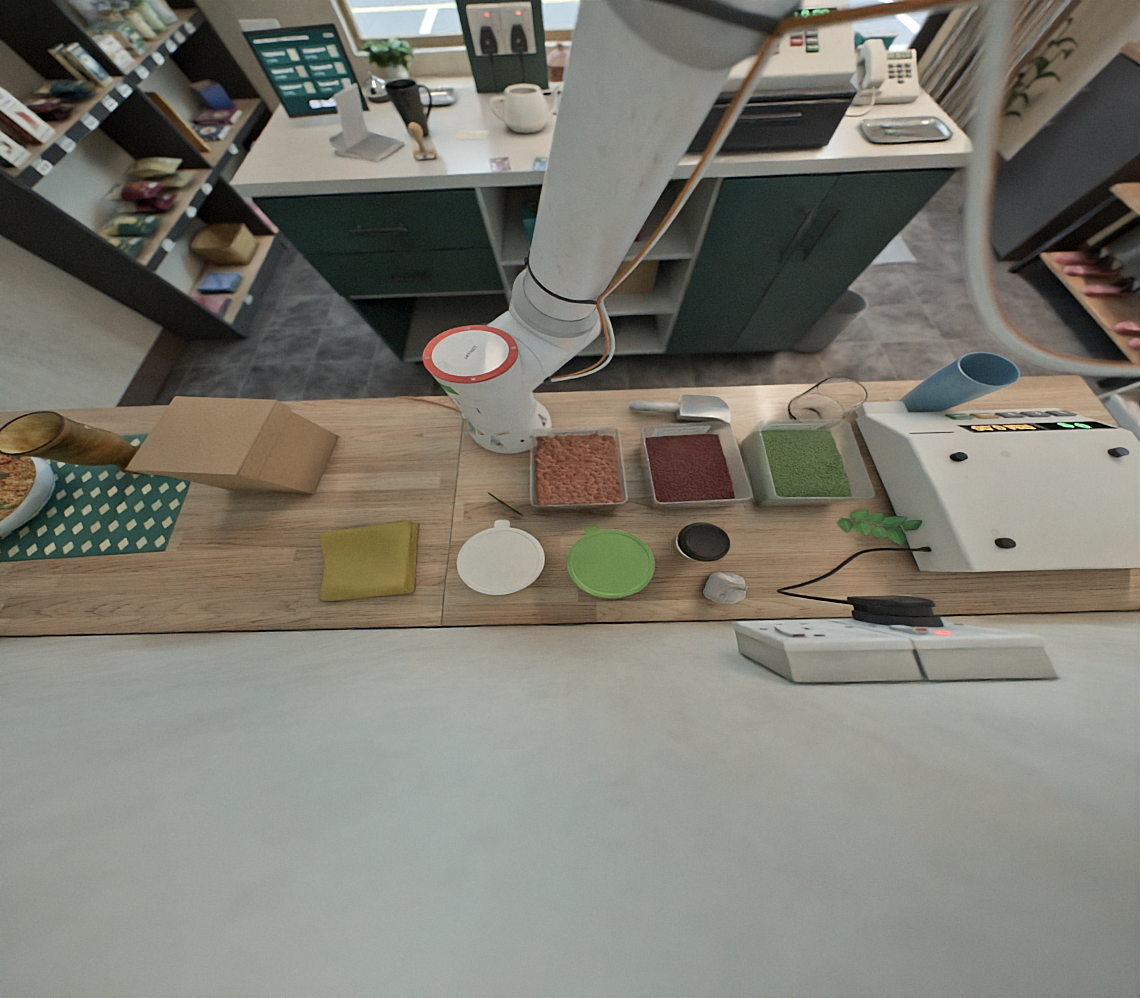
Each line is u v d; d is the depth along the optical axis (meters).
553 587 0.488
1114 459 0.454
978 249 0.120
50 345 1.394
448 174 0.881
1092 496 0.435
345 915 0.078
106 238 1.441
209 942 0.073
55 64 1.368
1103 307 1.630
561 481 0.494
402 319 1.670
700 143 0.859
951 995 0.061
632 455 0.568
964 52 1.957
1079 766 0.126
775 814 0.105
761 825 0.101
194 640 0.426
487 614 0.476
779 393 0.609
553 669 0.264
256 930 0.075
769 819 0.103
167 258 1.801
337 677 0.257
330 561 0.501
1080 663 0.246
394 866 0.090
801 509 0.524
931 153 0.862
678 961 0.067
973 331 1.763
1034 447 0.464
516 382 0.418
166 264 1.796
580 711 0.185
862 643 0.222
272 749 0.153
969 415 0.521
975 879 0.082
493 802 0.114
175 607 0.490
